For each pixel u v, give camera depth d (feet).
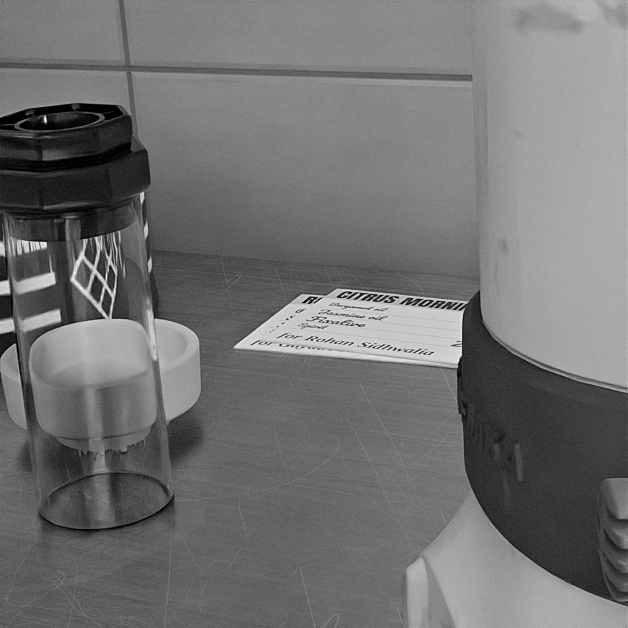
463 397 1.073
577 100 0.910
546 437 0.973
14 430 2.172
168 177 2.878
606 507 0.867
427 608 1.157
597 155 0.911
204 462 2.029
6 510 1.937
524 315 0.995
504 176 0.985
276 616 1.652
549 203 0.948
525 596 1.010
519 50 0.940
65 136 1.723
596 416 0.947
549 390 0.972
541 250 0.965
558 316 0.967
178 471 2.009
